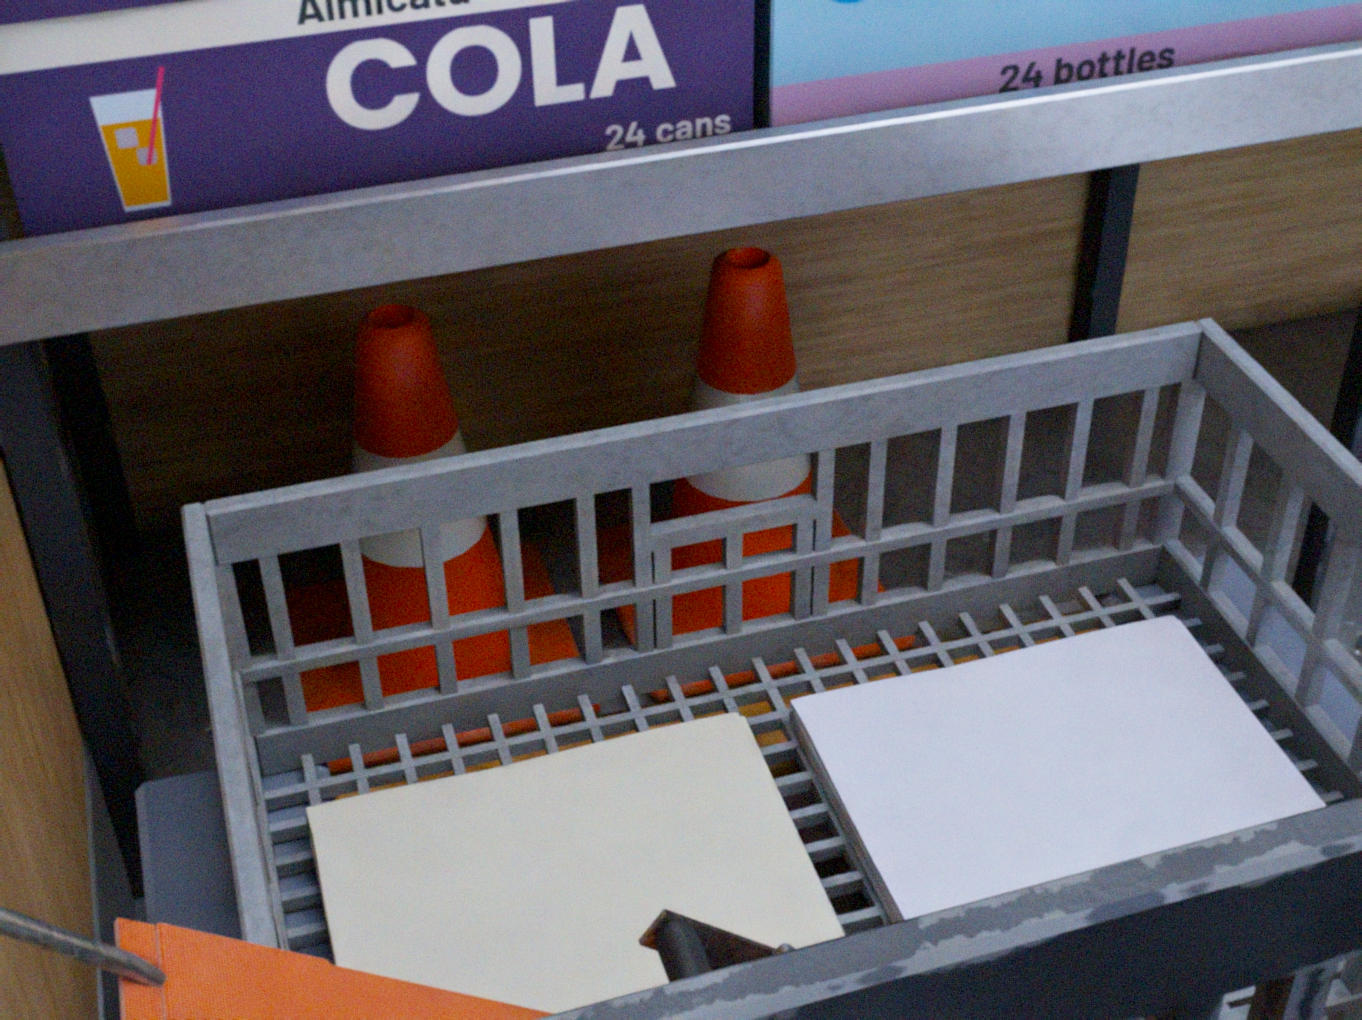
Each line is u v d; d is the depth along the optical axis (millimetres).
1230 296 1743
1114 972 349
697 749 1070
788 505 1102
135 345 1440
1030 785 1043
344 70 957
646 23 990
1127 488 1174
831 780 1053
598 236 1013
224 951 475
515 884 991
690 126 1034
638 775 1055
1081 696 1101
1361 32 1132
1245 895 347
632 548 1089
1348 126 1121
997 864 997
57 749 1008
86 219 963
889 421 1082
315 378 1505
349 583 1037
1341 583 1029
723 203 1024
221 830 1068
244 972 473
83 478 1460
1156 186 1641
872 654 1398
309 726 1089
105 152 945
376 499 1007
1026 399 1103
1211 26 1097
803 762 1089
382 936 964
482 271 1492
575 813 1032
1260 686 1127
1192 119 1084
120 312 957
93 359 1408
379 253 980
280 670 1057
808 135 1016
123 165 952
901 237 1593
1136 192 1639
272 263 966
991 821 1022
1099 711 1091
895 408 1077
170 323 1438
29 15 891
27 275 930
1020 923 335
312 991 483
